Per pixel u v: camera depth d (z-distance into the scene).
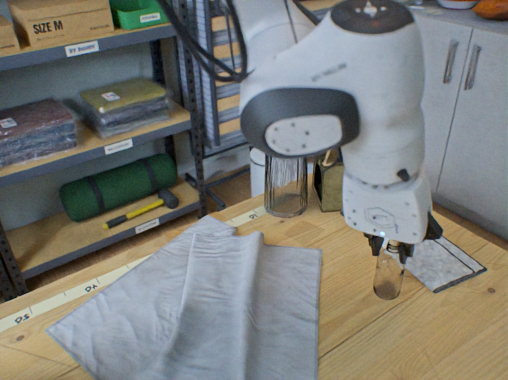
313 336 0.634
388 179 0.494
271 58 0.448
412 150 0.473
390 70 0.400
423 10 1.943
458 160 1.955
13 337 0.646
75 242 1.816
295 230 0.828
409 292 0.699
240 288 0.698
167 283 0.724
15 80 1.686
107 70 1.867
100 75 1.859
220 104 1.838
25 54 1.387
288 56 0.430
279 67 0.429
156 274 0.741
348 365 0.596
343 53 0.397
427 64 1.919
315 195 0.910
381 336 0.633
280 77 0.423
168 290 0.712
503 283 0.709
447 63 1.796
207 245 0.792
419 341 0.624
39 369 0.602
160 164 2.011
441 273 0.718
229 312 0.672
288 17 0.451
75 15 1.457
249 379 0.567
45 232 1.873
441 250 0.760
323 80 0.414
